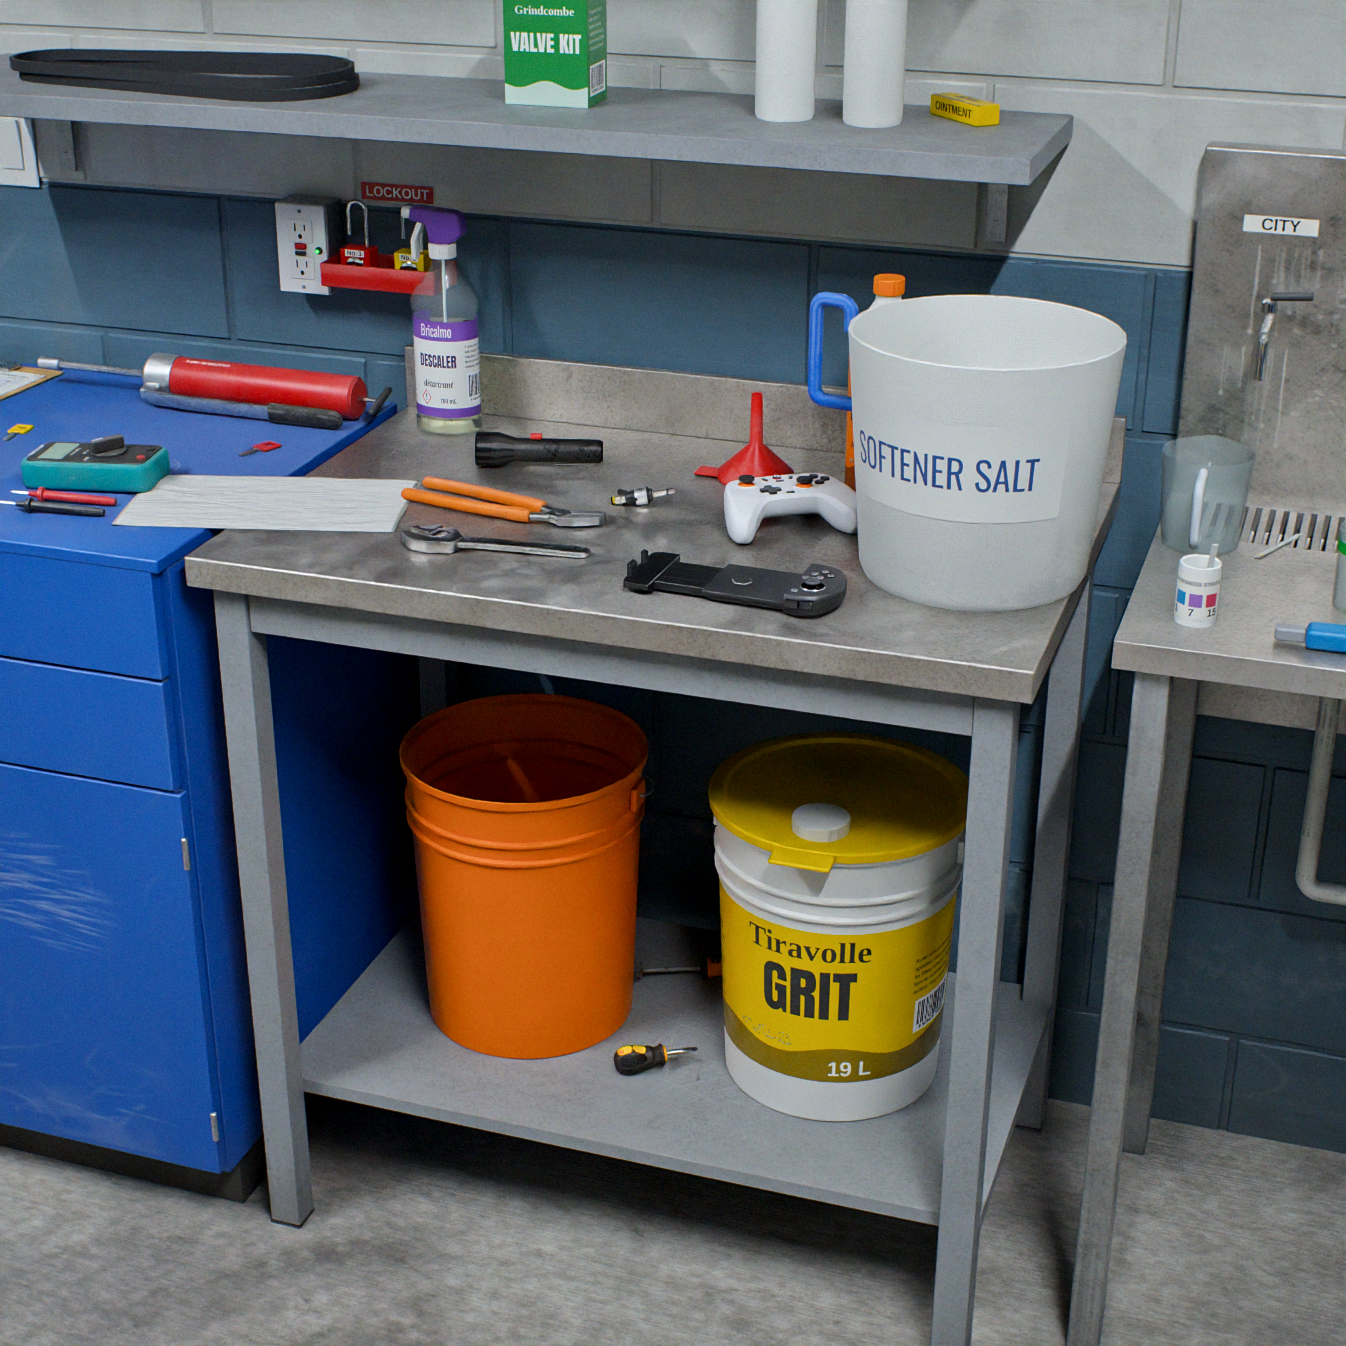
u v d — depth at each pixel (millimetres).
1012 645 2135
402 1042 2744
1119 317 2524
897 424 2153
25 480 2538
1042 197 2498
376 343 2853
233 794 2480
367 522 2435
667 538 2399
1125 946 2290
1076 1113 2944
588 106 2461
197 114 2492
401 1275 2641
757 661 2171
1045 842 2732
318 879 2822
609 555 2353
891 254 2583
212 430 2743
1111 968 2305
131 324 2963
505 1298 2604
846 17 2336
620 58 2599
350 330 2858
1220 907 2778
